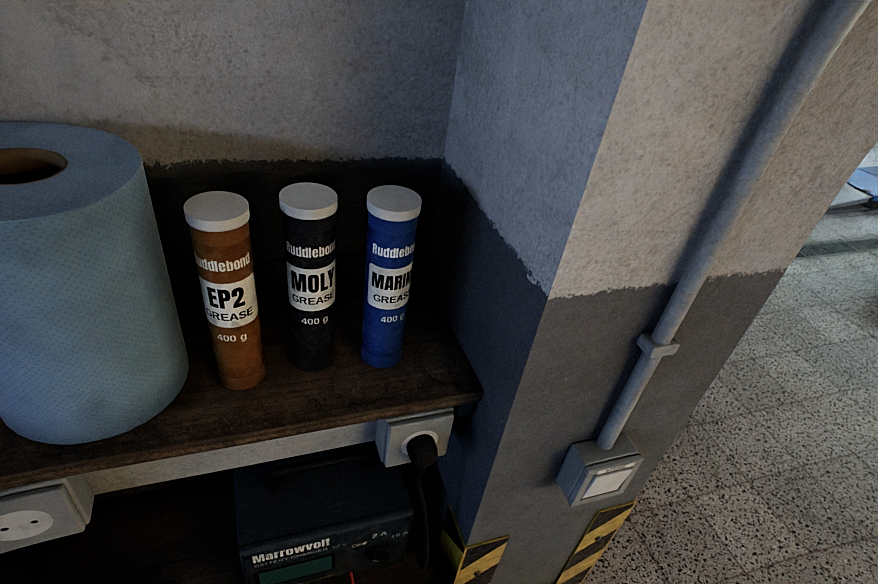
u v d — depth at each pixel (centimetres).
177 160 61.0
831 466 233.5
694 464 225.2
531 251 52.1
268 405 61.3
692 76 39.5
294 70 58.8
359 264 76.0
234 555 88.7
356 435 71.1
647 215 47.3
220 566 87.0
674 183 45.9
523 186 52.3
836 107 46.2
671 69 38.5
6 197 41.3
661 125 41.5
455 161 67.7
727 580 187.8
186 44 54.1
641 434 74.8
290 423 59.8
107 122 56.3
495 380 63.5
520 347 56.5
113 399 53.0
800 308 325.8
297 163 65.6
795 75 40.6
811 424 251.5
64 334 46.3
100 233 43.9
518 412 61.3
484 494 71.6
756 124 44.5
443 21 60.5
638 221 47.4
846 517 214.7
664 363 64.5
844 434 249.2
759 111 43.7
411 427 65.6
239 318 55.9
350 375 66.3
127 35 52.1
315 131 63.8
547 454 70.0
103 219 43.6
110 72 53.6
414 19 59.4
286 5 54.7
